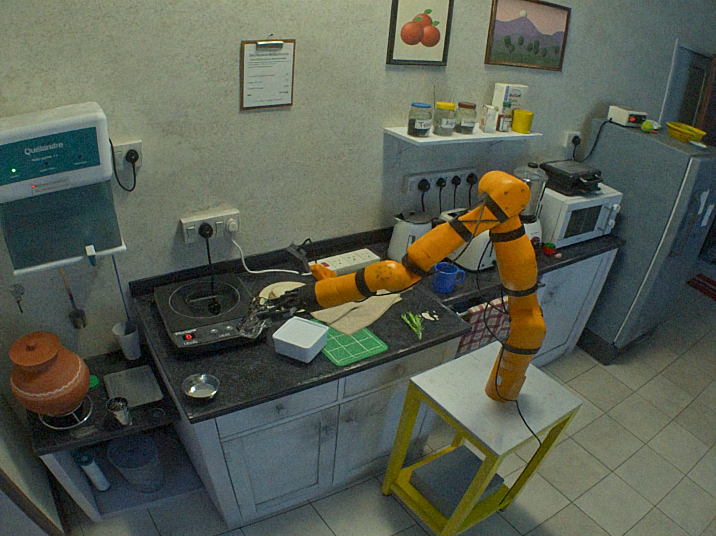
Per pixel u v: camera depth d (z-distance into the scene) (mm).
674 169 1969
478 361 1532
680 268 2400
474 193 2204
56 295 1461
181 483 1798
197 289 1581
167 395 1531
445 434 2190
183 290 1571
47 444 1272
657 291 2355
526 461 2041
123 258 1527
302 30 1387
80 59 1108
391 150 1835
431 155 1948
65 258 1216
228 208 1632
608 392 2446
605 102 2342
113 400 1382
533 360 2490
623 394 2429
